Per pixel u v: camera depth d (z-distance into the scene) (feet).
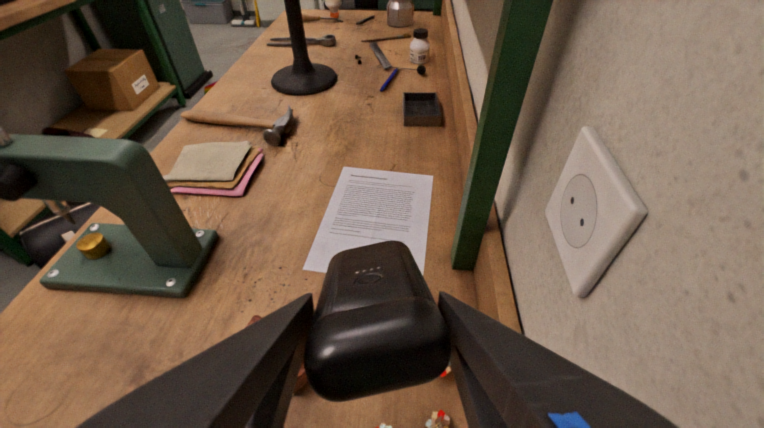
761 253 0.412
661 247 0.570
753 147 0.428
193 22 13.276
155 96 7.892
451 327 0.327
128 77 7.254
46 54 6.931
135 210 1.321
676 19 0.565
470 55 2.509
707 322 0.479
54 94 7.129
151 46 8.265
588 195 0.746
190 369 0.223
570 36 0.939
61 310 1.492
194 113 2.527
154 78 8.030
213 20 13.162
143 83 7.685
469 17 2.645
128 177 1.205
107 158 1.168
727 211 0.458
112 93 7.164
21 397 1.248
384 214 1.886
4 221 5.137
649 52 0.624
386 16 4.340
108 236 1.710
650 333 0.585
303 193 2.014
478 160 1.195
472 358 0.275
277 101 2.798
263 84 3.016
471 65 2.446
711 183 0.484
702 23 0.513
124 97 7.214
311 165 2.201
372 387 0.278
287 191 2.027
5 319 1.464
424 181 2.080
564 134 0.944
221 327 1.433
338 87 2.968
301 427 1.177
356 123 2.554
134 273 1.554
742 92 0.446
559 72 0.997
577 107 0.879
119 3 7.661
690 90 0.529
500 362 0.232
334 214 1.888
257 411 0.274
